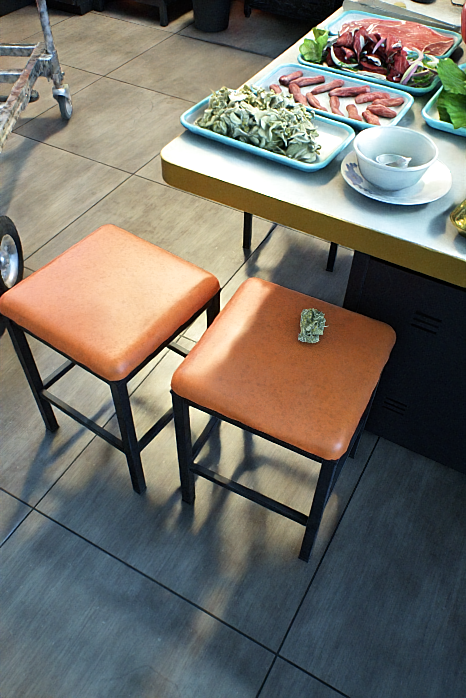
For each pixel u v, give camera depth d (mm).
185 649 1107
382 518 1291
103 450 1389
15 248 1692
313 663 1096
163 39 3009
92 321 1052
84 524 1266
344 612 1158
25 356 1213
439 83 1033
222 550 1235
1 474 1341
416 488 1342
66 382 1521
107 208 2030
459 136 911
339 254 1893
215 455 1387
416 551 1243
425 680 1081
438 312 1051
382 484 1347
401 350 1157
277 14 3277
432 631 1138
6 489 1316
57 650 1100
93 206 2038
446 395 1178
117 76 2713
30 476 1339
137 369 1059
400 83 999
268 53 2924
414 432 1301
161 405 1480
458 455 1279
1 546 1231
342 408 943
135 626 1131
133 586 1182
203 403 973
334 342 1030
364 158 750
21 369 1547
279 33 3097
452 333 1067
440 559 1233
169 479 1343
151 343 1045
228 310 1088
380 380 1244
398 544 1253
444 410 1209
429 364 1145
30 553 1221
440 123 900
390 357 1185
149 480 1340
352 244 779
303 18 3089
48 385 1326
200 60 2851
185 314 1098
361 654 1108
